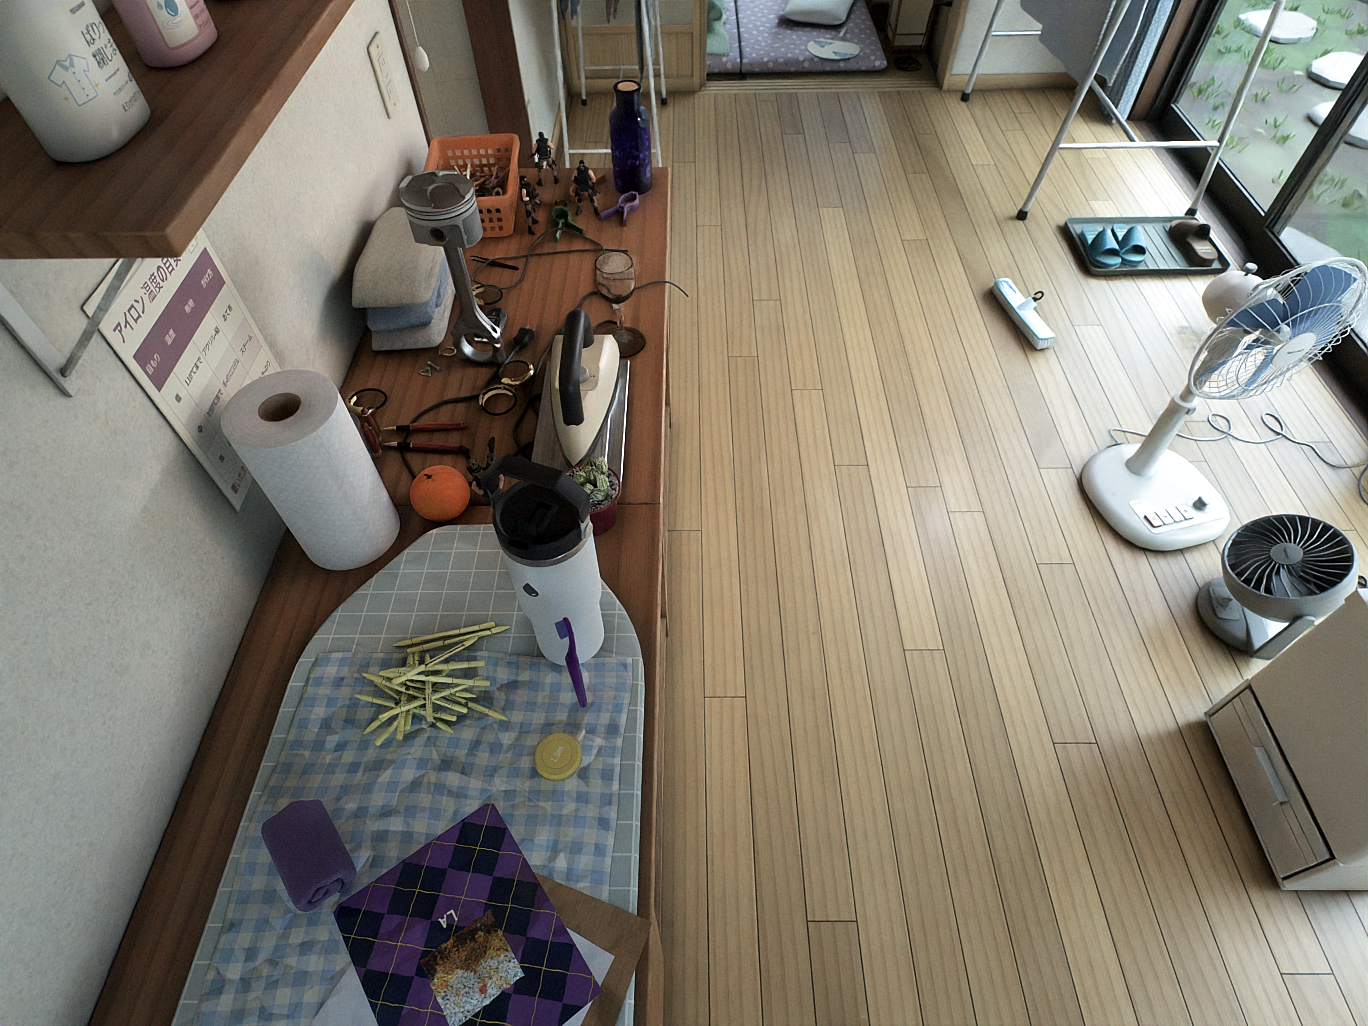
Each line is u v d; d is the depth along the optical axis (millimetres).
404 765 811
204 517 876
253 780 836
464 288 1138
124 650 752
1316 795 1339
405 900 729
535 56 2791
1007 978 1359
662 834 1515
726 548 1933
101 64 547
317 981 692
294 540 1034
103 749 725
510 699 854
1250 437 2137
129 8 617
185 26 646
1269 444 2120
